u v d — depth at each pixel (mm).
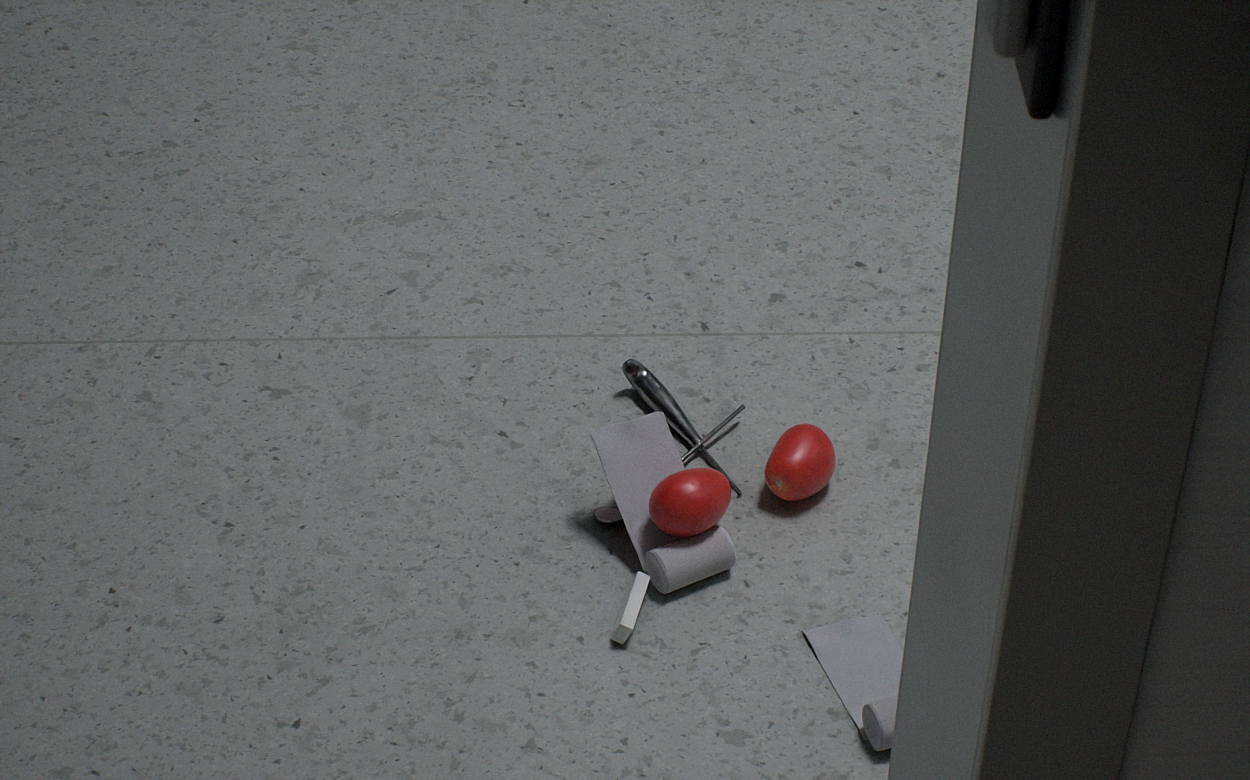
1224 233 780
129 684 1983
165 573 2078
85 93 2611
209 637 2023
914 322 2331
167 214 2451
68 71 2642
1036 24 766
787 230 2436
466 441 2203
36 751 1928
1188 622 906
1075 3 745
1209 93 745
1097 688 918
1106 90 743
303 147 2536
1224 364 825
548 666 2003
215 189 2482
